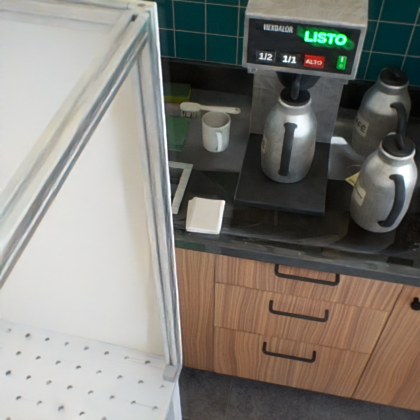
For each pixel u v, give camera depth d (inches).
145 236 39.78
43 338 54.53
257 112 63.41
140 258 41.99
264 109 62.91
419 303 57.72
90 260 43.87
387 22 62.55
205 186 61.72
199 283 64.80
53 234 42.41
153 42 27.12
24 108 33.20
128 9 26.16
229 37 67.89
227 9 65.23
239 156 64.99
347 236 57.04
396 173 51.94
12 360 52.97
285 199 58.85
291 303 64.08
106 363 52.80
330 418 80.88
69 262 44.84
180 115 69.98
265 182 60.52
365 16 43.46
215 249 56.76
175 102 71.73
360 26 42.78
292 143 54.01
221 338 73.39
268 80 59.96
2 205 17.63
